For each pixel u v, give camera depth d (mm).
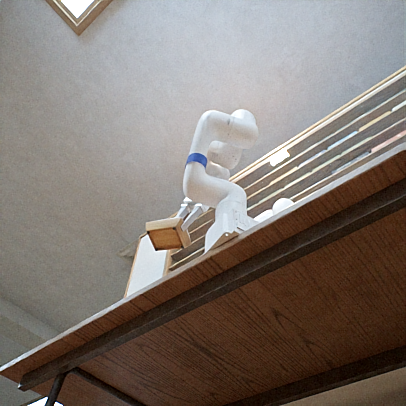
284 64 2356
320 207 672
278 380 1037
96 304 3904
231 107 2542
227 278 758
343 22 2197
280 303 838
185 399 1128
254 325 891
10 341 4397
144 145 2748
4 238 3386
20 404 5372
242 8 2176
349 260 748
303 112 2541
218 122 1012
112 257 3471
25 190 3047
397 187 622
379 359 925
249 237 723
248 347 948
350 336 900
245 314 867
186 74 2421
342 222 651
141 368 1032
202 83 2452
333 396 1028
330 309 843
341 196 656
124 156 2812
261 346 942
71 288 3766
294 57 2328
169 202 3055
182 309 803
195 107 2554
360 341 911
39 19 2261
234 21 2220
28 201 3115
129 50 2347
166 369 1029
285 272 777
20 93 2550
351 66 2345
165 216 3146
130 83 2474
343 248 730
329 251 736
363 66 2342
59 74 2459
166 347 964
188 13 2205
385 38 2239
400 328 873
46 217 3212
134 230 3257
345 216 656
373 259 744
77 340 963
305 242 679
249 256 754
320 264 759
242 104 2526
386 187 638
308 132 2051
